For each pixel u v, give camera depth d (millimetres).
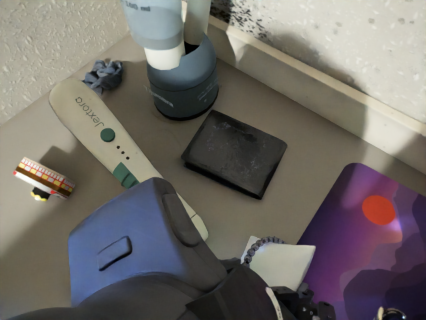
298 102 503
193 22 429
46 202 435
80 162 464
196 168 447
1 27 435
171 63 410
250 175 426
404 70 379
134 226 171
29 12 452
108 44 583
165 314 123
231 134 454
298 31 439
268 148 447
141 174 381
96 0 520
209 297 126
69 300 372
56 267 391
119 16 569
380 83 411
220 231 407
